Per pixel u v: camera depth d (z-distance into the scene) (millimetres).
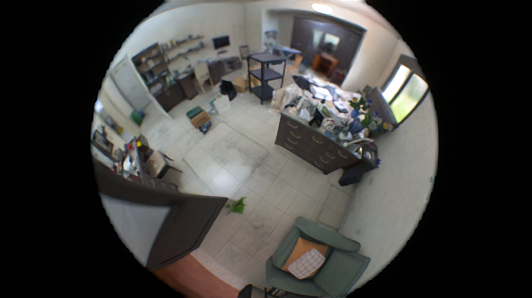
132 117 1658
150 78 1479
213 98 2551
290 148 1564
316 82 2243
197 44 2004
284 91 1912
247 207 1278
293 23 2960
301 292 303
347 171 1409
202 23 1574
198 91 2809
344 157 982
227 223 1140
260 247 984
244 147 1777
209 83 2972
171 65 1815
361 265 256
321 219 1172
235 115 2187
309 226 726
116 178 115
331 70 3345
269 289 575
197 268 669
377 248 323
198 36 1773
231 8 1693
